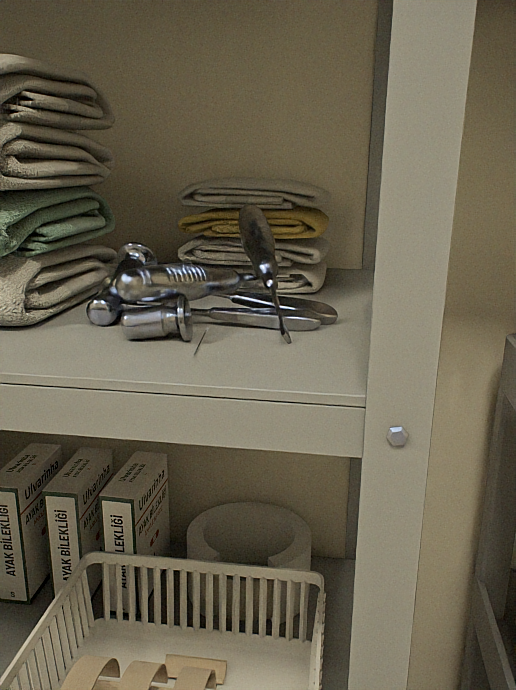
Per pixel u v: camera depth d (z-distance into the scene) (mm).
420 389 343
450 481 843
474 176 727
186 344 447
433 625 913
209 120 754
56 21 749
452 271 762
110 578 764
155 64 745
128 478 770
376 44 698
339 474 866
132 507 728
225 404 367
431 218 316
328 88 723
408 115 304
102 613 783
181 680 565
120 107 766
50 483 757
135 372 387
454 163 307
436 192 312
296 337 468
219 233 603
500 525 760
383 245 324
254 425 368
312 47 713
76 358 413
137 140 774
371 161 734
